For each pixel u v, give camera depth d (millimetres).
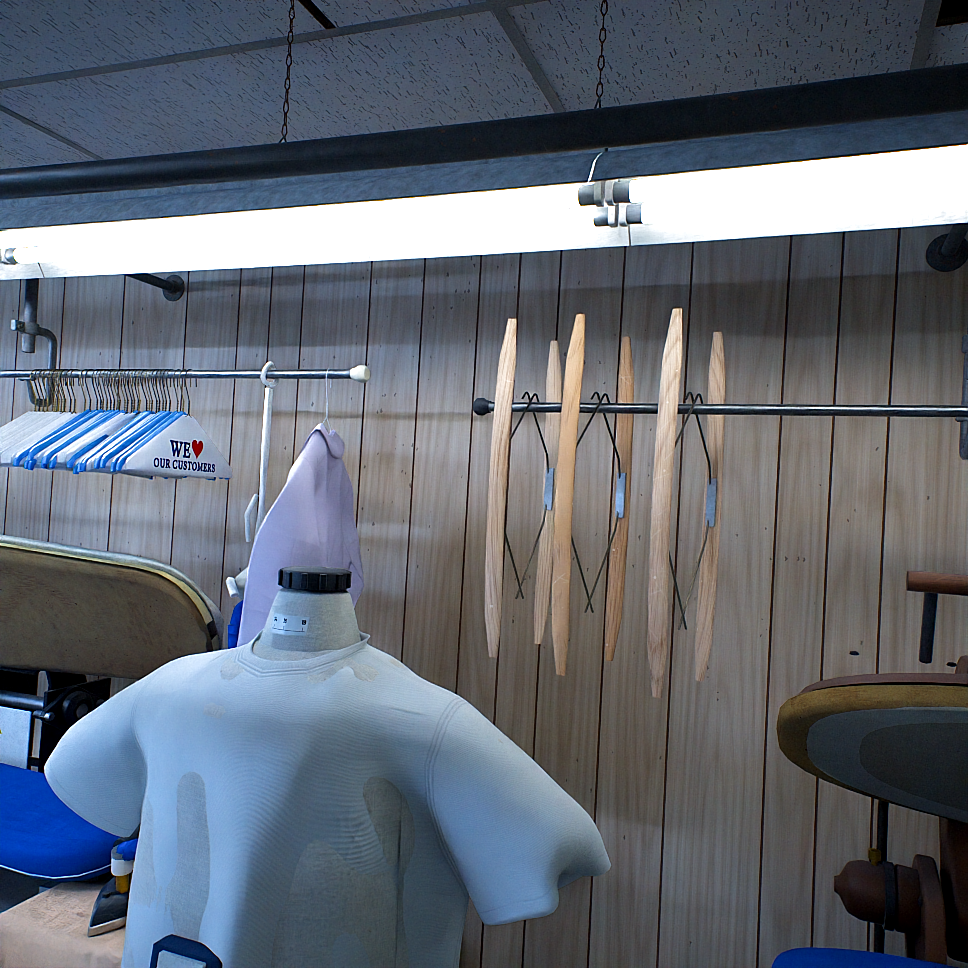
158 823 959
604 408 1521
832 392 1764
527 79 1650
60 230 1496
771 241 1821
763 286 1823
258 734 912
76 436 1739
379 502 2142
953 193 1069
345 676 970
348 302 2198
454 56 1583
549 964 1936
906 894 1404
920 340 1710
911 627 1695
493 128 445
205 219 1383
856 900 1431
